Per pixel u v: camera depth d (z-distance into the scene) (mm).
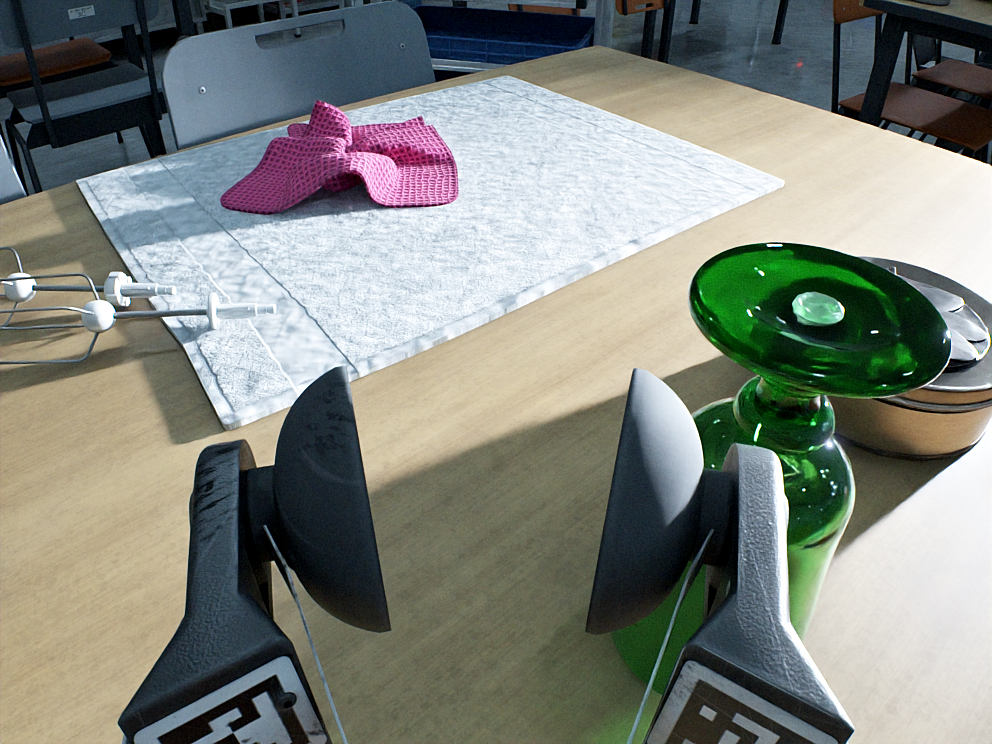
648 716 240
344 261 477
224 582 80
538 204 550
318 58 856
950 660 254
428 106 735
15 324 423
